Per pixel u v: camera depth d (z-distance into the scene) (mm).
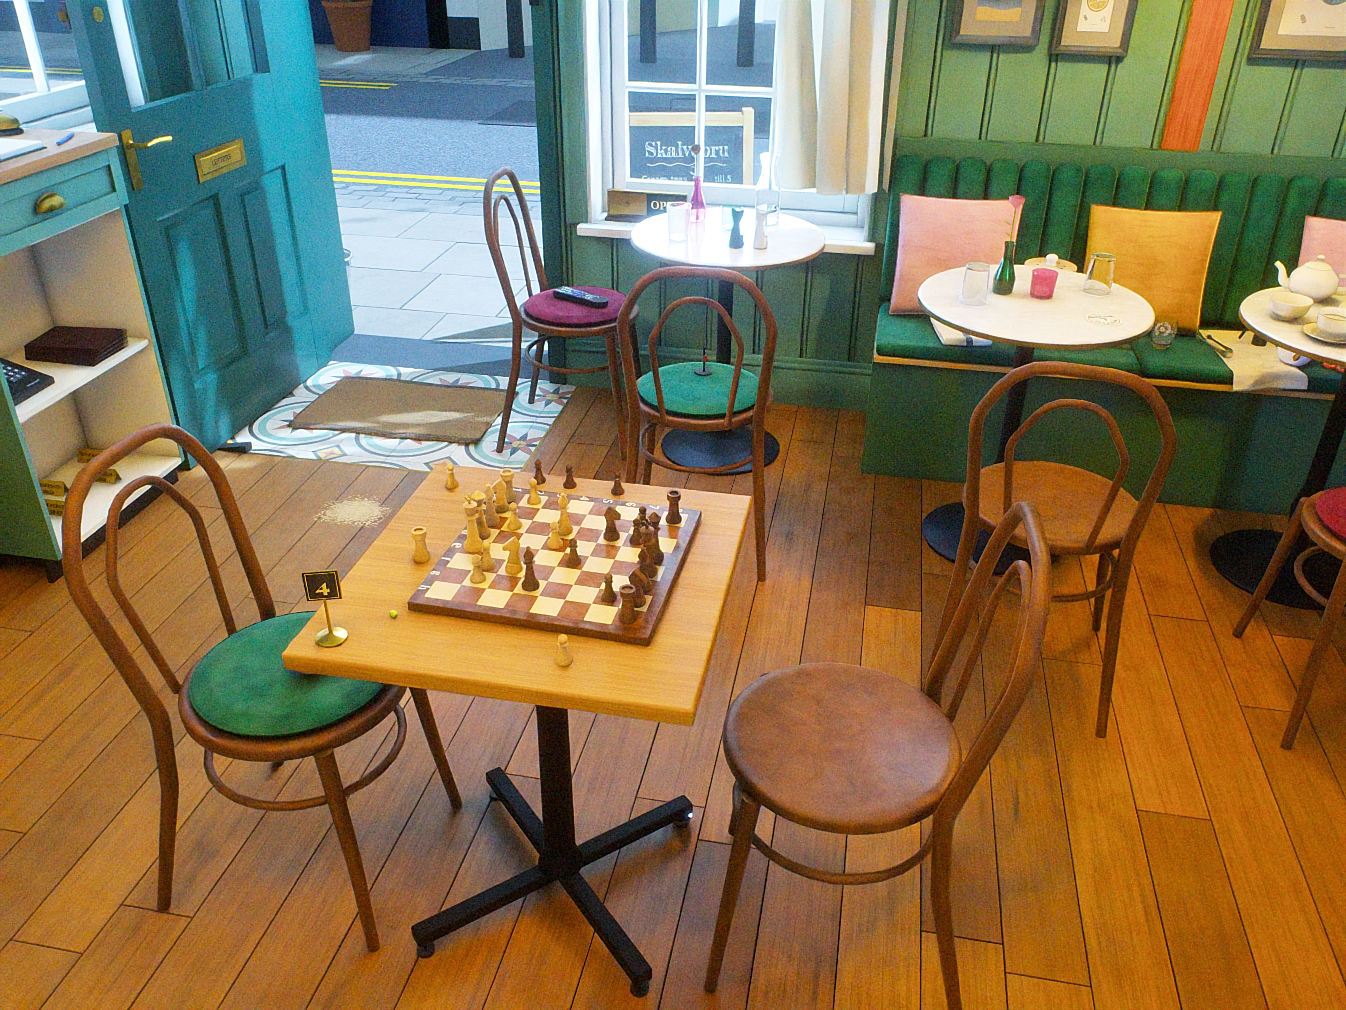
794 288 3875
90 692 2628
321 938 2034
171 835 1994
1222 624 2913
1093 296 2931
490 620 1639
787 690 1960
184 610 2920
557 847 2060
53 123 3412
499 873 2169
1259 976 1984
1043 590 1512
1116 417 3358
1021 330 2709
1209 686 2690
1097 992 1953
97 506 3191
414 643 1596
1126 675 2723
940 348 3349
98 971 1968
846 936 2050
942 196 3525
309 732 1852
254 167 3716
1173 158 3373
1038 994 1947
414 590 1713
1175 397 3292
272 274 3908
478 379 4249
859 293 3841
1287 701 2645
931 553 3200
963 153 3484
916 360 3371
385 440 3792
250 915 2076
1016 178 3470
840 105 3400
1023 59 3377
